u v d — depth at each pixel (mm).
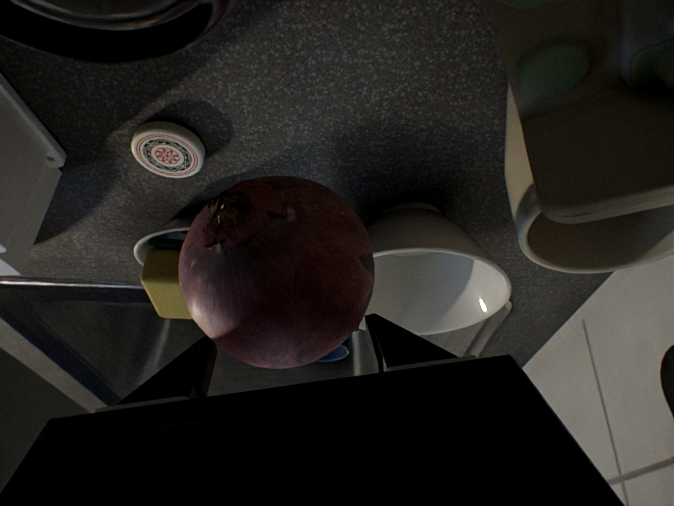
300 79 266
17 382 1919
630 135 141
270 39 247
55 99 282
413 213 324
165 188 345
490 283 339
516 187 216
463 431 119
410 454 102
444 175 324
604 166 140
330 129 295
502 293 330
